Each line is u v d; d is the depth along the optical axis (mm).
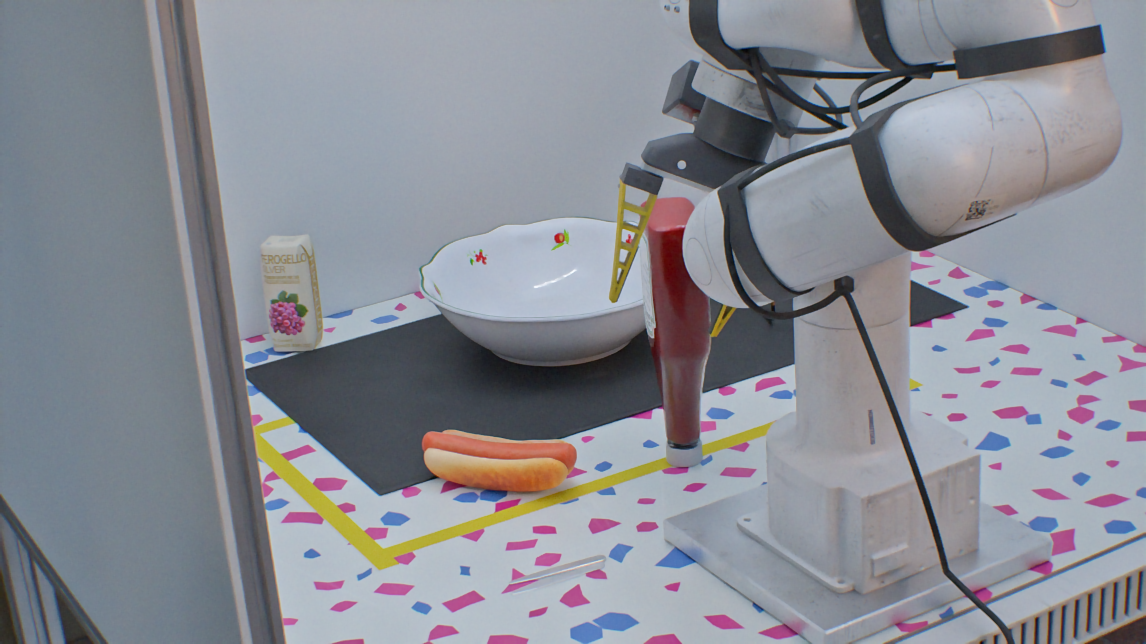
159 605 1268
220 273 1046
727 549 1475
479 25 1967
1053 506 1531
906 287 1393
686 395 1601
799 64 1370
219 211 1035
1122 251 1776
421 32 1938
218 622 1152
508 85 2003
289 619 1459
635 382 1786
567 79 2035
